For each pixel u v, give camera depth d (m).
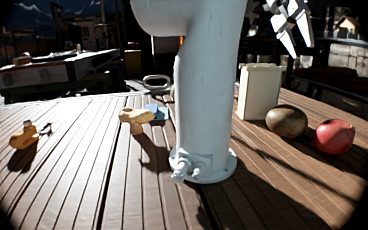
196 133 0.263
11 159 0.336
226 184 0.273
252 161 0.324
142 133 0.443
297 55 0.400
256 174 0.290
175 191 0.264
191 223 0.213
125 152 0.363
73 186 0.272
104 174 0.303
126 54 4.668
